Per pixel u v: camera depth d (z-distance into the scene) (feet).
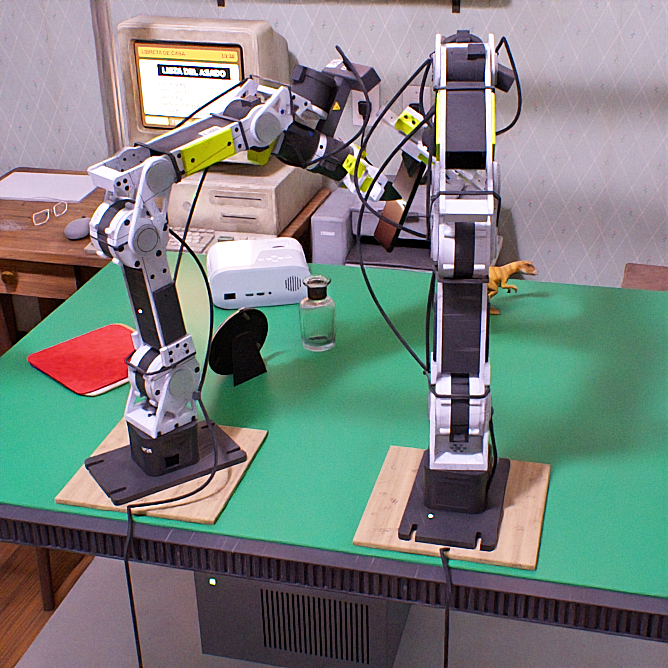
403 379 6.001
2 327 7.308
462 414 4.605
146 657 6.829
